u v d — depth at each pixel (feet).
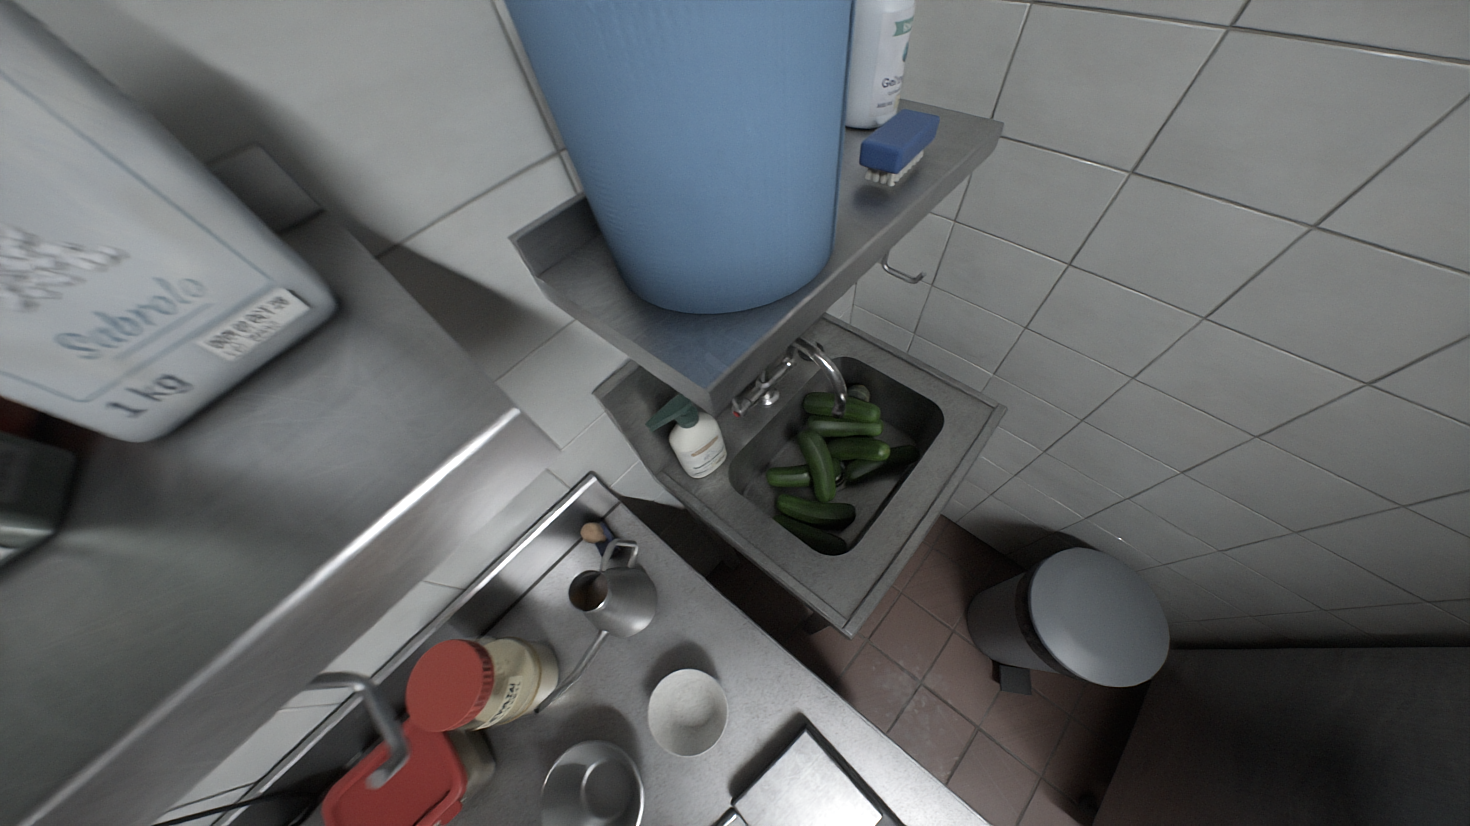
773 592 4.612
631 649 1.803
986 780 3.481
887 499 2.562
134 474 0.426
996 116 1.759
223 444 0.434
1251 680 2.606
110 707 0.290
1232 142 1.311
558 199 1.118
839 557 1.988
